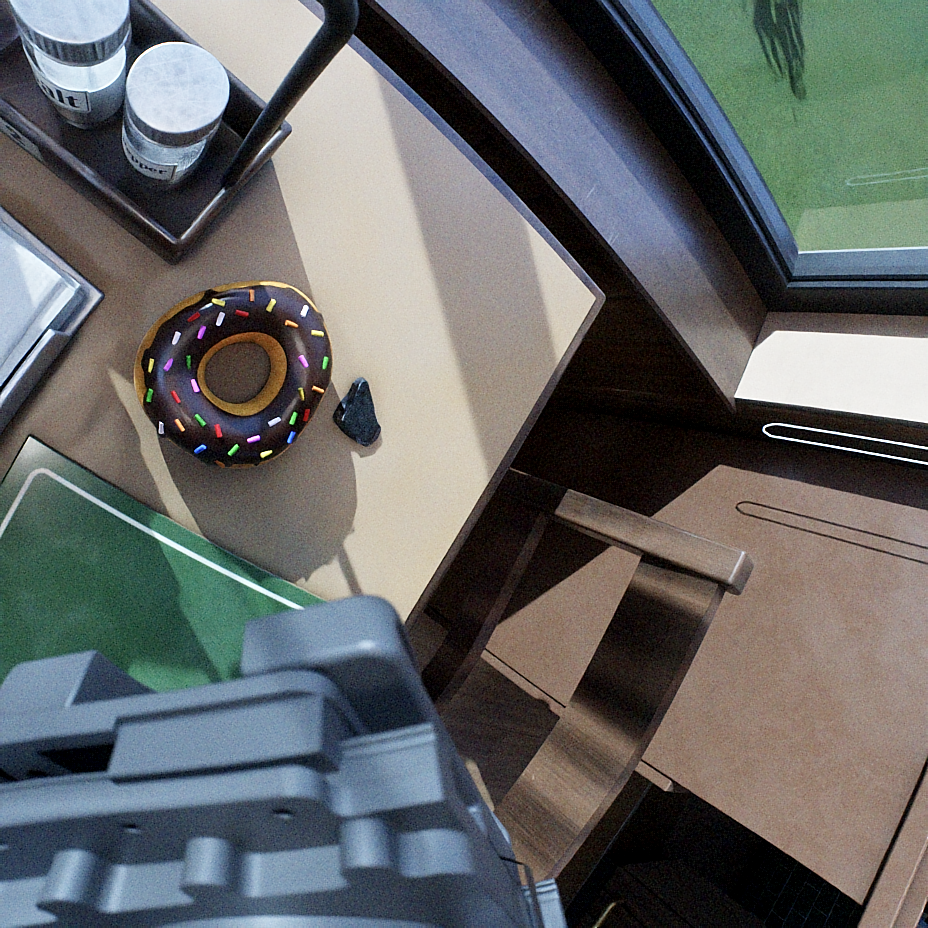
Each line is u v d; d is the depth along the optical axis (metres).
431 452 0.367
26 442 0.233
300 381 0.275
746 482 0.819
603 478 1.040
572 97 0.553
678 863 2.132
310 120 0.287
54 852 0.053
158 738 0.058
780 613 0.677
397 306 0.337
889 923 0.410
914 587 0.561
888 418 0.620
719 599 0.394
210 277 0.276
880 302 0.649
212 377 0.285
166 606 0.283
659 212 0.652
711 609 0.389
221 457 0.259
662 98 0.570
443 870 0.053
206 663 0.300
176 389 0.242
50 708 0.062
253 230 0.283
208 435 0.250
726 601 0.744
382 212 0.321
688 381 0.848
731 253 0.748
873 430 0.654
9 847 0.051
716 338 0.752
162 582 0.281
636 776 1.964
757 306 0.805
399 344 0.342
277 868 0.055
